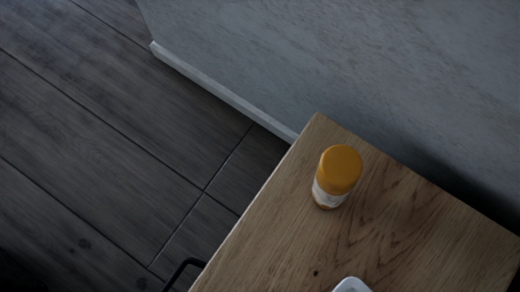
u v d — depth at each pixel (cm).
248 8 88.2
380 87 82.7
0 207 133.8
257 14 88.0
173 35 125.3
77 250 129.5
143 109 141.3
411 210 83.6
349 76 86.2
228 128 138.6
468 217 83.0
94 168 136.3
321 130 88.6
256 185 133.3
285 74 102.5
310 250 82.2
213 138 137.9
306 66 93.3
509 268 80.2
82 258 128.8
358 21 70.8
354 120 100.4
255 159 135.6
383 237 82.4
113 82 144.3
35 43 149.2
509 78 61.2
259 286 80.7
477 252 81.1
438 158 91.5
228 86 132.4
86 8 152.4
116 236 130.3
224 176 134.4
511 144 73.0
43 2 153.6
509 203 89.0
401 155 100.6
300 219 83.8
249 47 102.3
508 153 75.5
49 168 136.8
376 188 85.0
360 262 81.3
